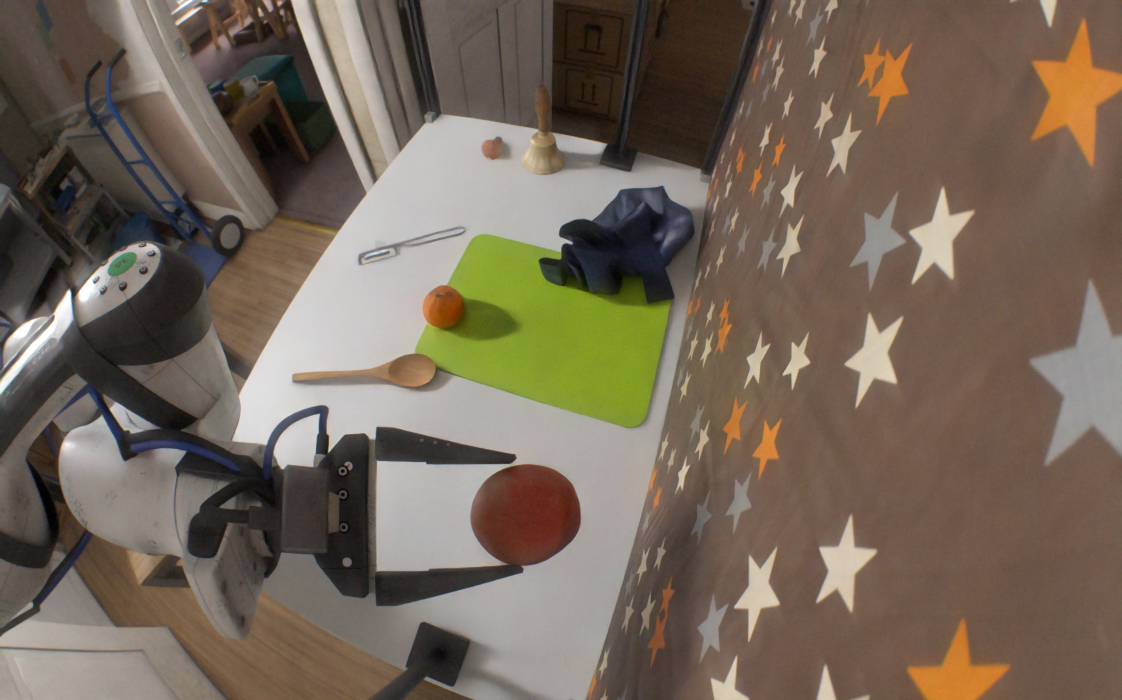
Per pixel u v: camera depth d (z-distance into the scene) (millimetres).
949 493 74
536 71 1580
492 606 421
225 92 1362
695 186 731
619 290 592
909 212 118
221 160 1349
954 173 93
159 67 861
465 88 1145
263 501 199
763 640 129
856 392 132
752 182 383
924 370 97
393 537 448
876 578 88
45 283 1569
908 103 121
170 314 181
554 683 383
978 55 74
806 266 208
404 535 451
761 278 286
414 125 1049
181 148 1290
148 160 1059
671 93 2338
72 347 131
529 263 629
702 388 378
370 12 713
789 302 221
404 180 712
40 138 1538
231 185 1460
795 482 156
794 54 300
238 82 1433
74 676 306
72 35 615
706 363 391
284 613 1032
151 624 887
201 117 1159
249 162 1572
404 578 229
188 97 1054
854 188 165
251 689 877
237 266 1638
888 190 134
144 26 694
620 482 493
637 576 379
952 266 92
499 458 288
